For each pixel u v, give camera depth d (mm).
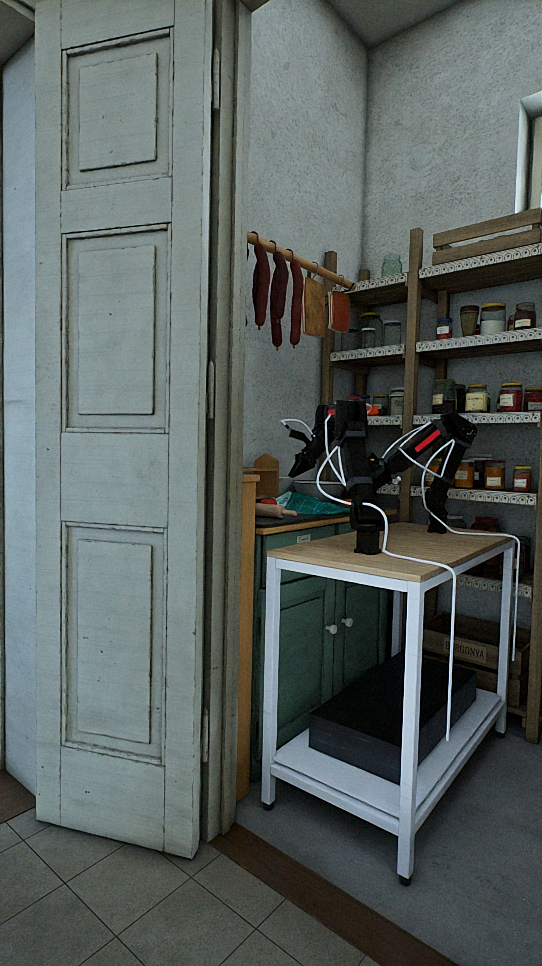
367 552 1403
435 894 1199
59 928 1093
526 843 1364
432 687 1690
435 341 2025
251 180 1972
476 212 2234
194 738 1261
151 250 1234
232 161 1278
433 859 1303
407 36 2407
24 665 1522
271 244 1752
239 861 1278
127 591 1295
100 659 1325
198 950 1052
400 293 2328
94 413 1297
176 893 1186
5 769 1623
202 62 1174
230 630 1345
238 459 1349
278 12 2036
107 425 1296
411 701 1195
